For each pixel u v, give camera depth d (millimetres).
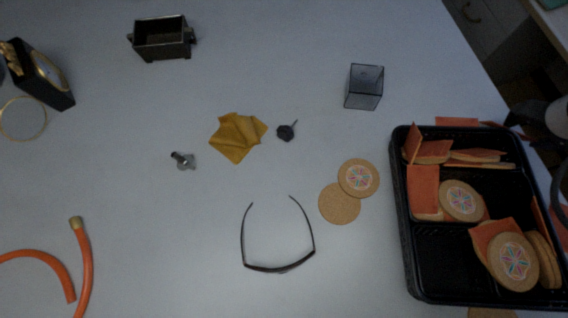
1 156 721
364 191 644
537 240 488
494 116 702
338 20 810
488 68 1418
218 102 744
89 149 717
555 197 324
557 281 462
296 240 630
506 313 565
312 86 748
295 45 789
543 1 1011
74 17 851
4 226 665
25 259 640
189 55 772
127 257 633
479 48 1320
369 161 679
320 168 678
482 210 585
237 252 627
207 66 780
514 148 610
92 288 616
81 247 625
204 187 675
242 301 597
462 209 579
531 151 671
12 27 849
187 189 675
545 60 1560
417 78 743
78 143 723
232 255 626
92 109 752
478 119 701
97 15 850
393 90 735
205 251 630
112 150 714
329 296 593
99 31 831
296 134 708
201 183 679
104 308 603
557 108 461
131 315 597
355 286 597
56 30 839
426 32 786
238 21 823
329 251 620
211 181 679
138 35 754
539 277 512
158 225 652
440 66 751
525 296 527
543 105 520
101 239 647
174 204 666
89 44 818
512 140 617
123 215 662
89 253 627
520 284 474
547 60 1569
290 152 694
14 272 633
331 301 590
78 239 631
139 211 664
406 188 573
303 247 625
